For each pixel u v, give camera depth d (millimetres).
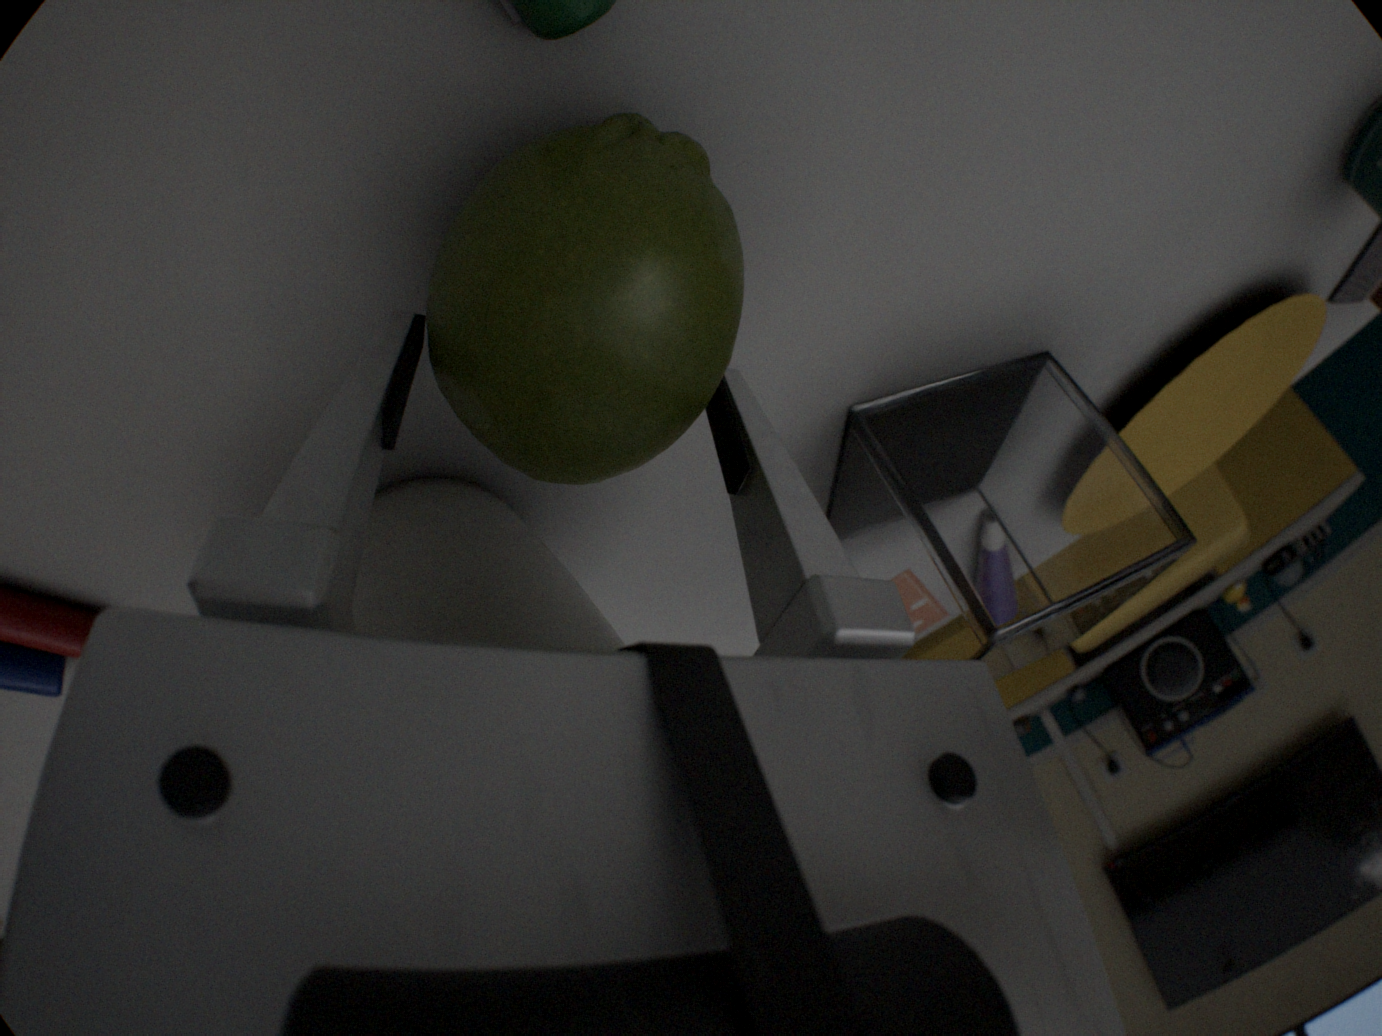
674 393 104
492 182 93
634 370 98
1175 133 162
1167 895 1605
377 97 97
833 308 187
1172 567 742
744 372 197
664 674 64
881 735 69
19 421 108
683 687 63
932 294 195
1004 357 239
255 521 65
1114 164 168
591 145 91
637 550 261
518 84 105
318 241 115
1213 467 710
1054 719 2031
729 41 111
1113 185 176
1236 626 1757
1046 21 121
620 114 98
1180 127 160
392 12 85
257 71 83
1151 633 1574
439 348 104
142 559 160
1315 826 1389
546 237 88
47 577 146
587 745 57
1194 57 137
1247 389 366
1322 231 239
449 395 110
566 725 58
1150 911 1620
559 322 91
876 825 61
